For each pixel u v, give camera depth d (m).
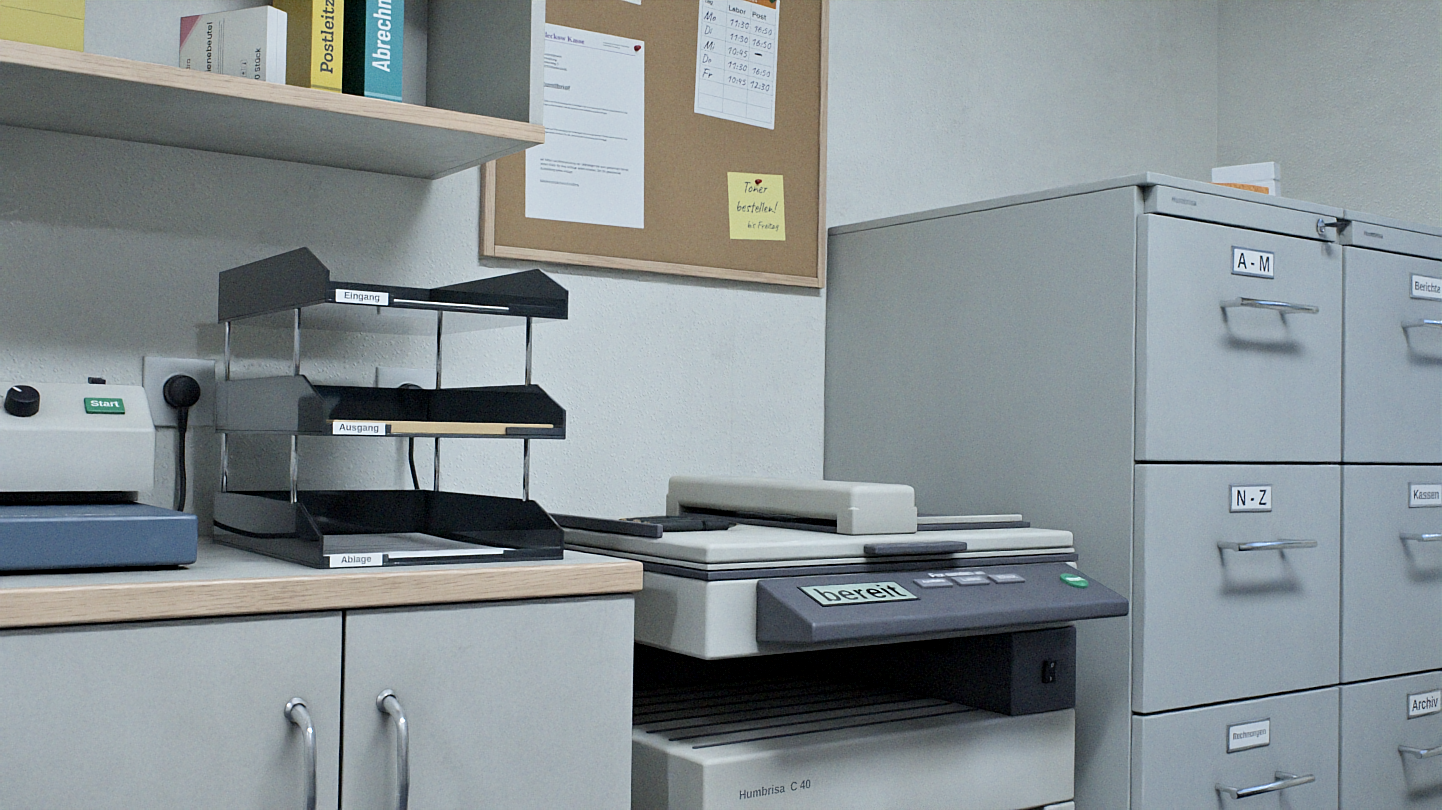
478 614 1.326
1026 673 1.696
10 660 1.097
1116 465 1.770
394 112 1.508
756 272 2.146
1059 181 2.567
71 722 1.122
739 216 2.132
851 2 2.284
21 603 1.096
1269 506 1.877
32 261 1.585
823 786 1.514
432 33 1.837
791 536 1.573
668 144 2.061
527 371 1.500
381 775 1.270
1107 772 1.769
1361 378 2.011
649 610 1.518
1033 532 1.720
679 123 2.072
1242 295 1.850
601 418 2.009
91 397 1.403
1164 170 2.741
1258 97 2.761
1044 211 1.877
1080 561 1.812
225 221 1.708
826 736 1.553
